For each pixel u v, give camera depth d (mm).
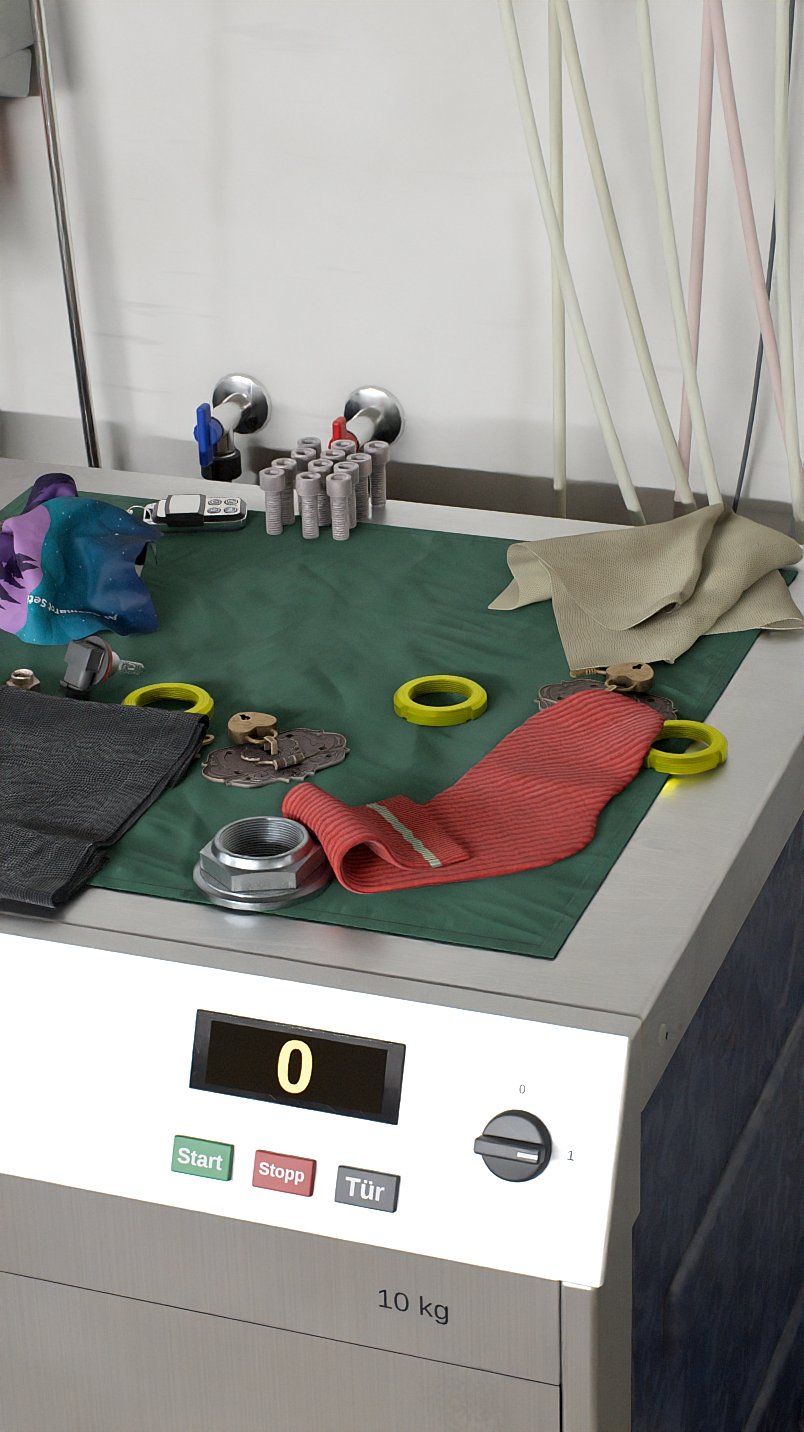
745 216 2244
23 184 2559
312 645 1990
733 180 2340
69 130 2522
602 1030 1549
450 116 2399
